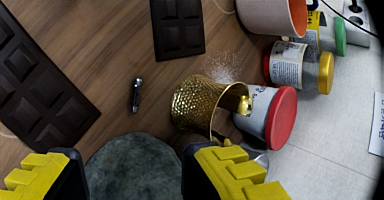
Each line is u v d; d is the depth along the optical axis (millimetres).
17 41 127
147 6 181
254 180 53
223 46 244
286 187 234
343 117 222
